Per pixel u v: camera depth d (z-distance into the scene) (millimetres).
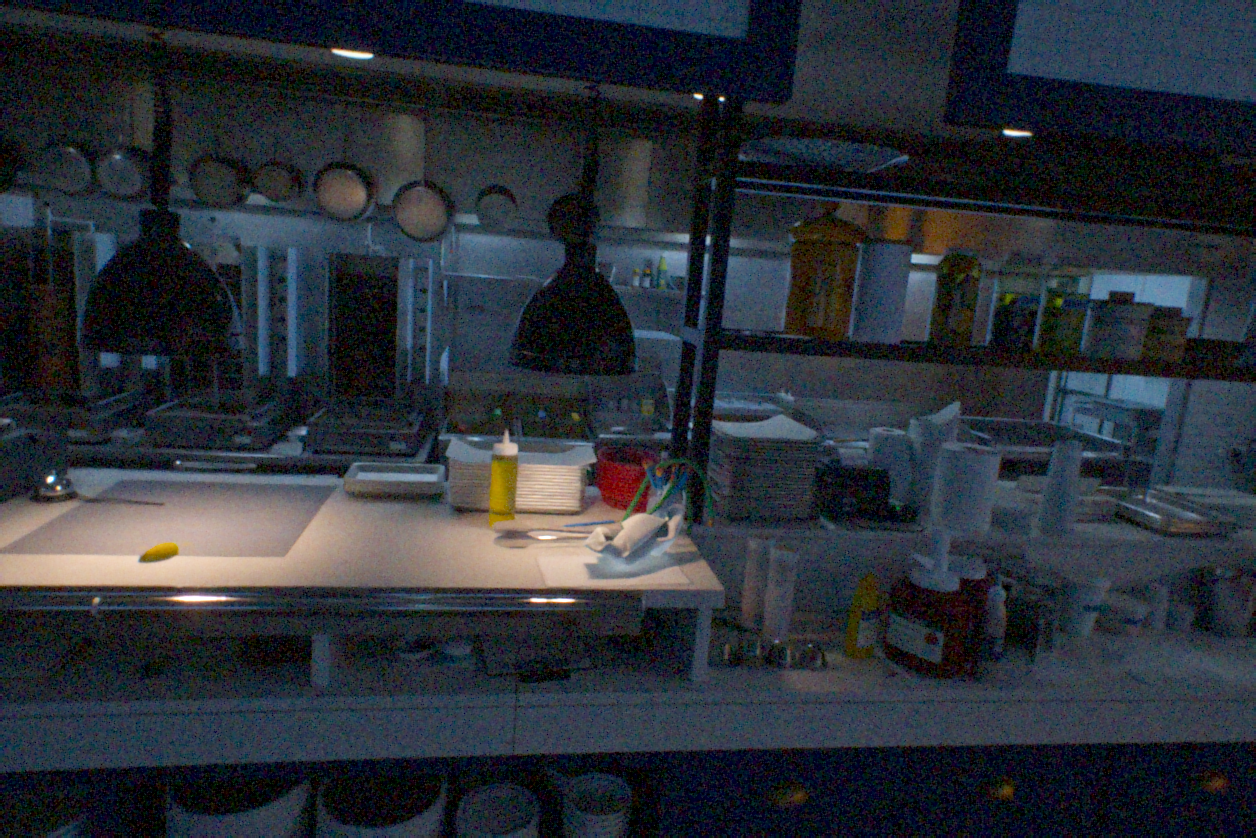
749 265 4881
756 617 1849
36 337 3798
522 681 1558
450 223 3285
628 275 4774
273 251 4138
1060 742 1743
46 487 1757
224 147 3169
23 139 3058
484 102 3181
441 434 4012
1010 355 1989
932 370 5205
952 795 1769
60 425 3733
